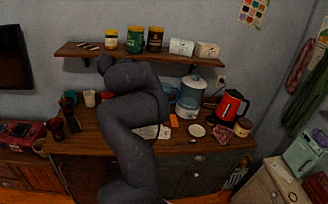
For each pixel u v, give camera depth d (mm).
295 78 1188
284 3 945
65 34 888
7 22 751
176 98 1137
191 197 1508
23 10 742
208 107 1292
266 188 994
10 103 1074
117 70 424
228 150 980
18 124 984
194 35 1029
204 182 1281
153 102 379
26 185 1061
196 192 1385
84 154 802
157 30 835
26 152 921
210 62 929
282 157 1071
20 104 1098
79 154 797
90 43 921
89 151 798
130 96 384
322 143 778
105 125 328
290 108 1209
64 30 873
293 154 959
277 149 1406
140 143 339
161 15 926
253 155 1735
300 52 1130
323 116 970
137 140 338
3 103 1060
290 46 1166
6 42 726
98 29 913
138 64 442
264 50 1160
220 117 1129
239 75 1267
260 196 1036
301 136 920
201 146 947
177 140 961
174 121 1074
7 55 769
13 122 990
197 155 1002
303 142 891
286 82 1295
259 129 1678
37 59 936
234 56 1159
